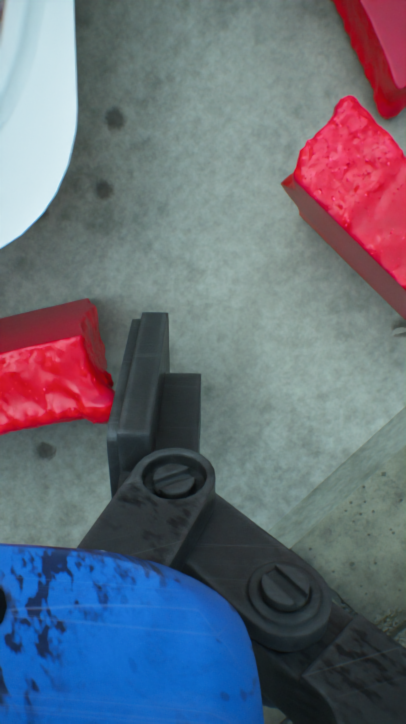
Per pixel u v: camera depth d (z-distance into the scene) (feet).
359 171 0.319
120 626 0.185
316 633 0.257
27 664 0.175
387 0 0.400
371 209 0.322
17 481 0.541
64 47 0.312
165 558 0.262
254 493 0.522
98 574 0.200
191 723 0.165
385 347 0.490
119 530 0.275
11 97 0.319
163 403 0.379
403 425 0.517
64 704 0.167
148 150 0.481
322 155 0.319
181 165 0.481
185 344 0.505
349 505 3.240
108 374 0.403
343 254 0.446
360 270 0.441
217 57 0.464
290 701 0.260
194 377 0.401
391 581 3.292
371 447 0.516
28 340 0.373
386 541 3.256
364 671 0.247
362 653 0.253
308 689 0.246
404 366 0.492
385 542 3.257
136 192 0.488
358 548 3.277
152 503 0.288
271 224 0.482
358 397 0.499
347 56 0.455
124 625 0.186
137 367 0.364
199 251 0.491
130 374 0.358
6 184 0.335
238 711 0.172
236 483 0.522
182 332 0.504
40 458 0.535
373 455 0.527
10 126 0.327
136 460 0.325
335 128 0.315
